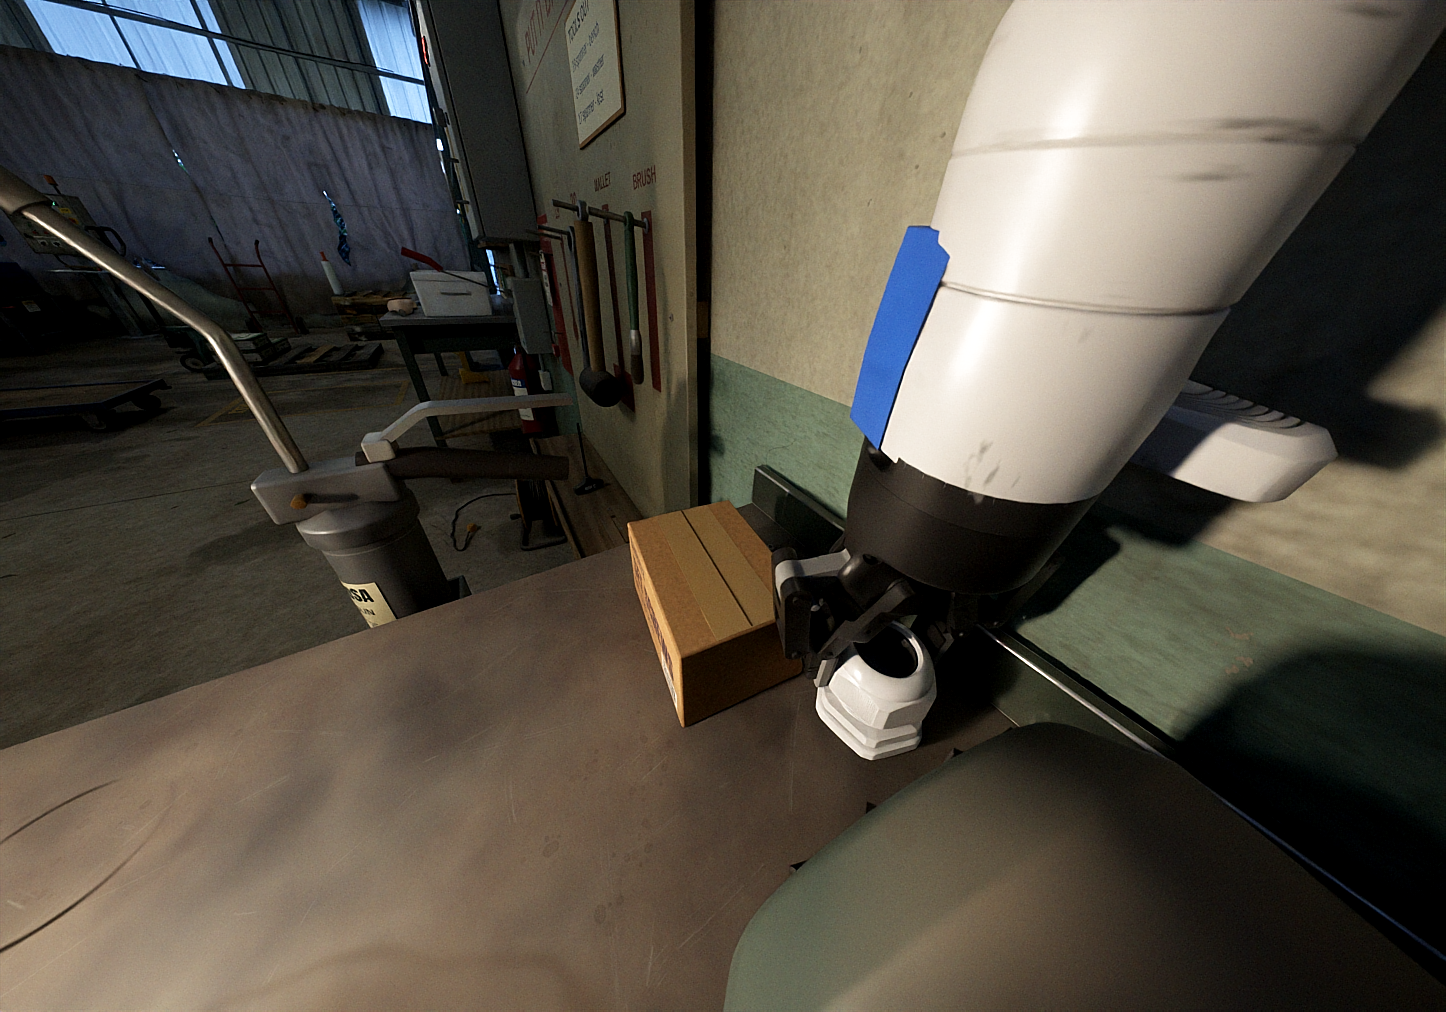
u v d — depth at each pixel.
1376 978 0.055
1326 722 0.150
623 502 0.868
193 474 2.113
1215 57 0.057
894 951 0.062
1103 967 0.055
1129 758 0.084
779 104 0.304
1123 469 0.183
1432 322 0.116
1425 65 0.109
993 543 0.115
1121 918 0.058
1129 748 0.091
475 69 1.010
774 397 0.400
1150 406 0.087
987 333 0.090
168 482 2.033
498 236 1.182
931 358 0.102
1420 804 0.137
